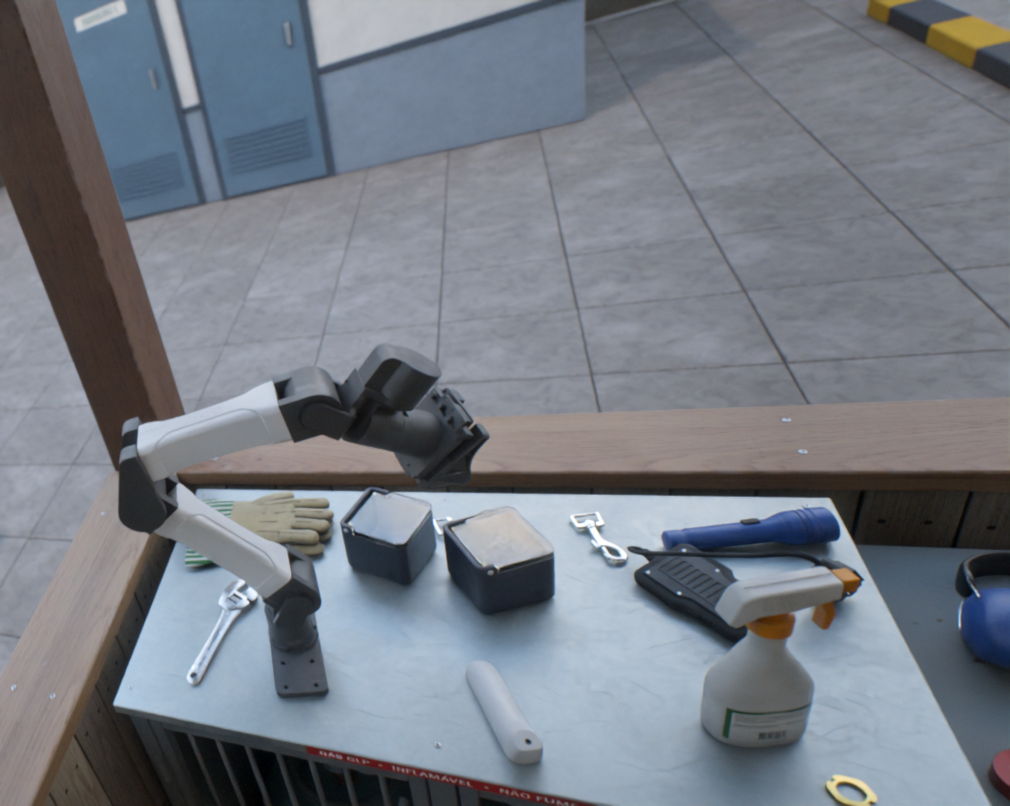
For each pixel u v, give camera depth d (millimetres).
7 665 1212
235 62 5177
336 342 3489
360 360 3290
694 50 4798
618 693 847
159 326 4358
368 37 4773
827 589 652
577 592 968
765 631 686
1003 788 711
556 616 951
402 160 5113
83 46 5583
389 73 4835
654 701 826
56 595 1308
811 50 4167
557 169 4118
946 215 2667
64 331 1399
